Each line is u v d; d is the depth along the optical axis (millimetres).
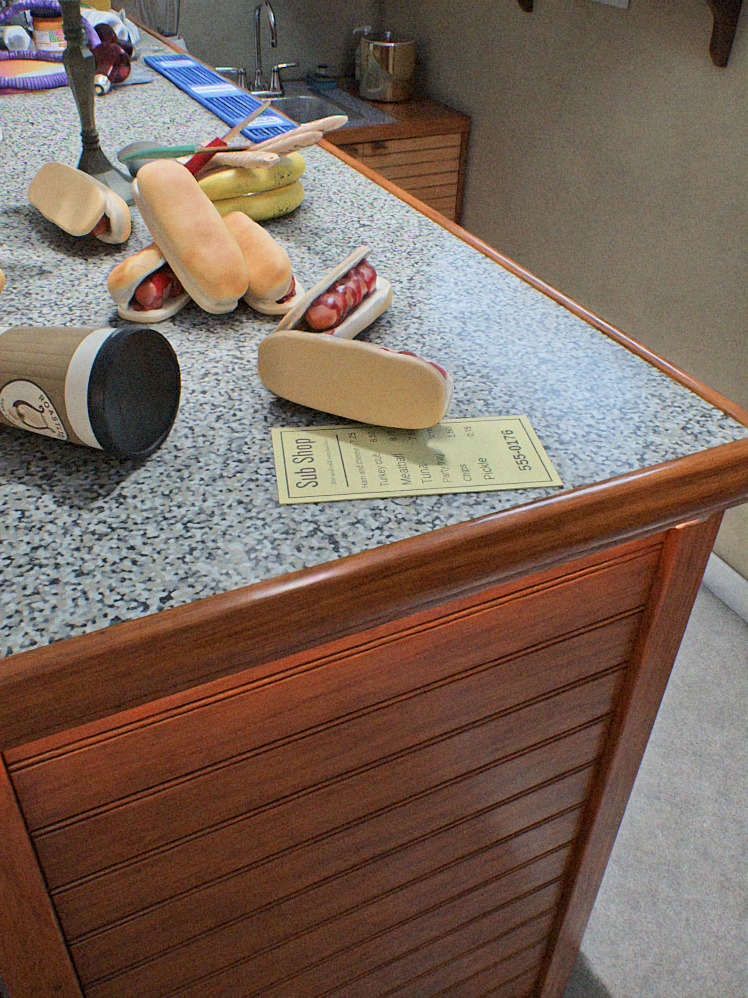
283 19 2743
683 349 2036
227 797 711
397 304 873
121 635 502
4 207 1054
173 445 664
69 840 654
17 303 848
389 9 2805
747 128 1738
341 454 658
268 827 760
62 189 967
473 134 2565
